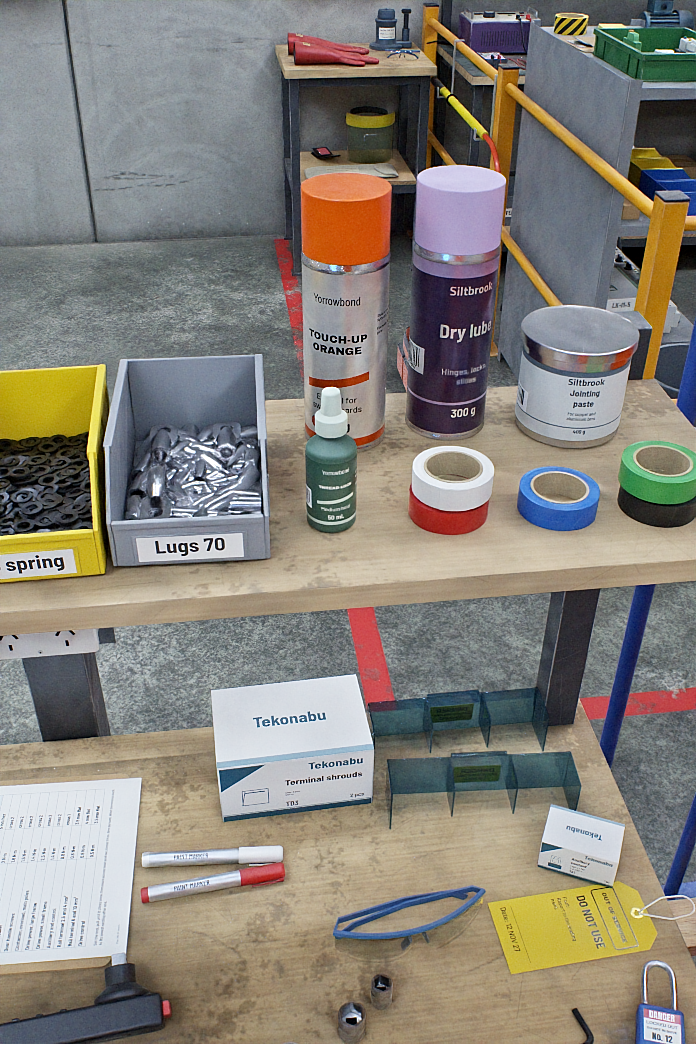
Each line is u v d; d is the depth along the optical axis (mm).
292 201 4427
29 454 753
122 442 716
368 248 695
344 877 992
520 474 766
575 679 1115
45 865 995
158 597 645
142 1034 862
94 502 641
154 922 950
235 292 4462
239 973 908
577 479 727
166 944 931
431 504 694
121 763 1109
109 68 4505
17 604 638
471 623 2657
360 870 998
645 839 2099
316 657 2548
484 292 738
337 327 726
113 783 1081
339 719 1050
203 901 969
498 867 1002
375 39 4577
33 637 996
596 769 1105
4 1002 884
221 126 4715
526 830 1038
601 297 2846
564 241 3068
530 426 803
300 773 1019
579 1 4589
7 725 2353
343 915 957
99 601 641
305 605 660
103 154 4720
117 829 1032
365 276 706
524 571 669
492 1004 885
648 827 2124
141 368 759
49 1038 830
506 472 768
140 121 4655
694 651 2571
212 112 4673
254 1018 874
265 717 1052
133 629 2631
